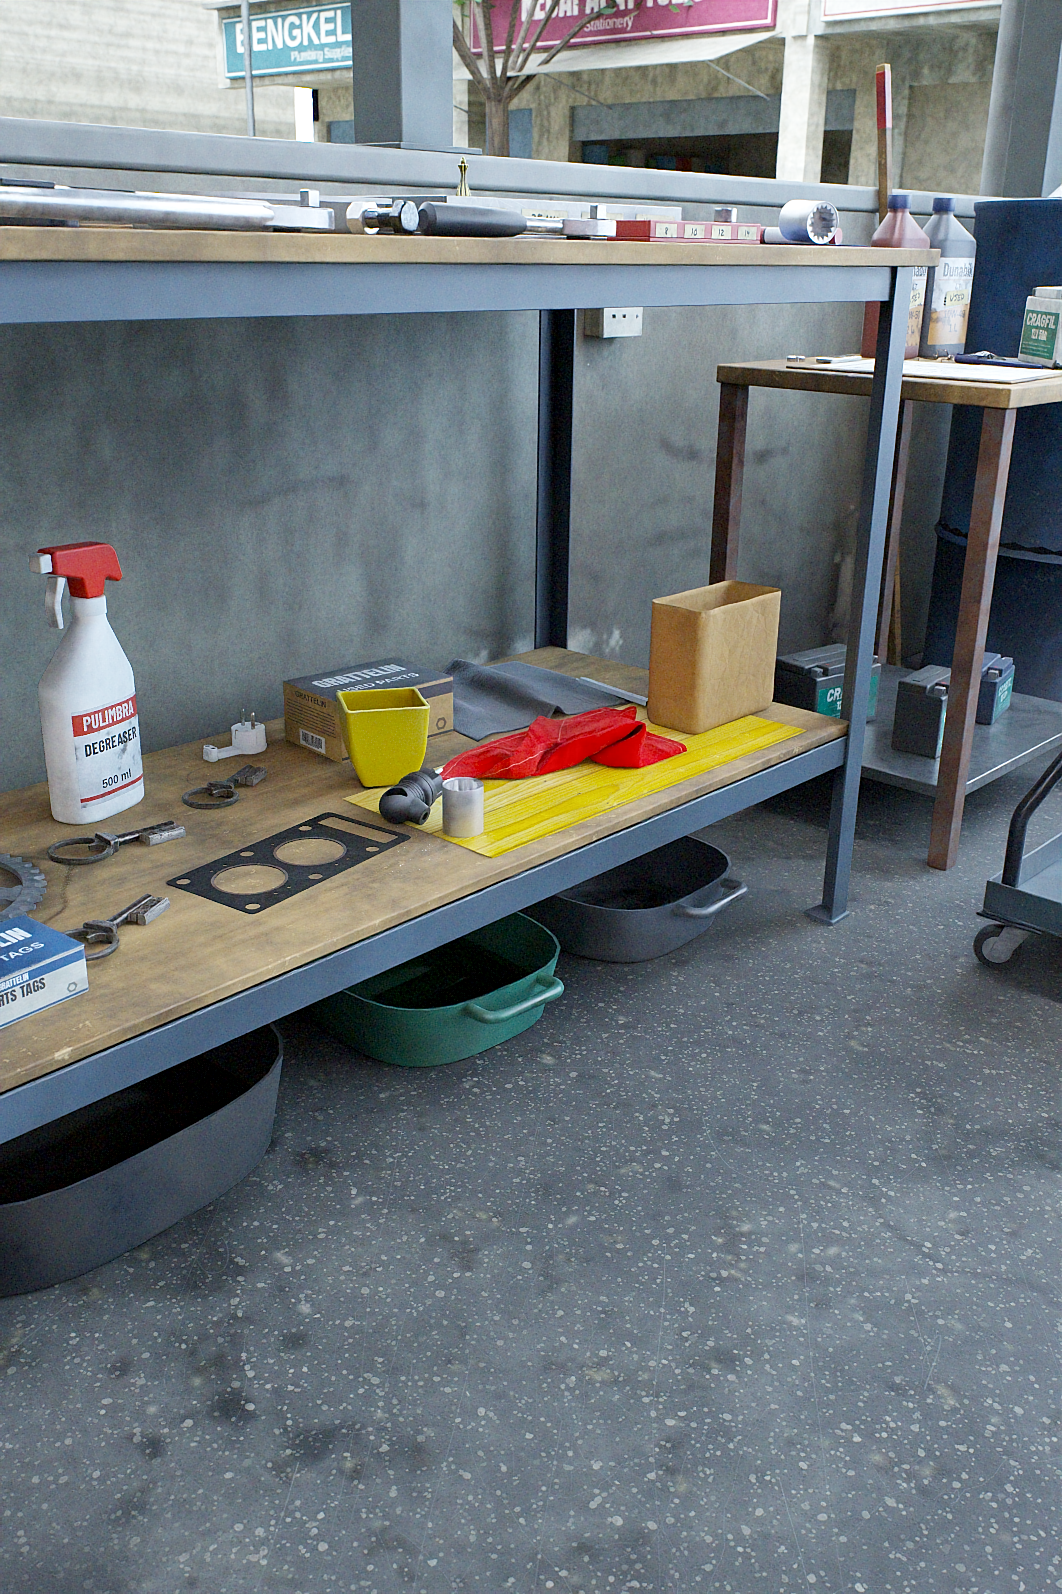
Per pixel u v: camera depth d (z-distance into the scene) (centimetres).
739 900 187.3
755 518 245.7
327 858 132.5
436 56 174.3
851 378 186.9
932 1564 93.0
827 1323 113.7
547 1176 131.0
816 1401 106.0
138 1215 118.9
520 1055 150.4
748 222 223.1
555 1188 129.3
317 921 120.2
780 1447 101.8
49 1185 124.4
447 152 176.3
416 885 127.3
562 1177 130.9
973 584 183.4
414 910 123.6
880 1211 127.1
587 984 165.2
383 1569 91.9
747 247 129.3
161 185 148.8
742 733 168.6
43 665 153.0
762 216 225.4
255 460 166.4
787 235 147.8
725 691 169.6
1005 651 262.9
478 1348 110.4
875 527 163.4
